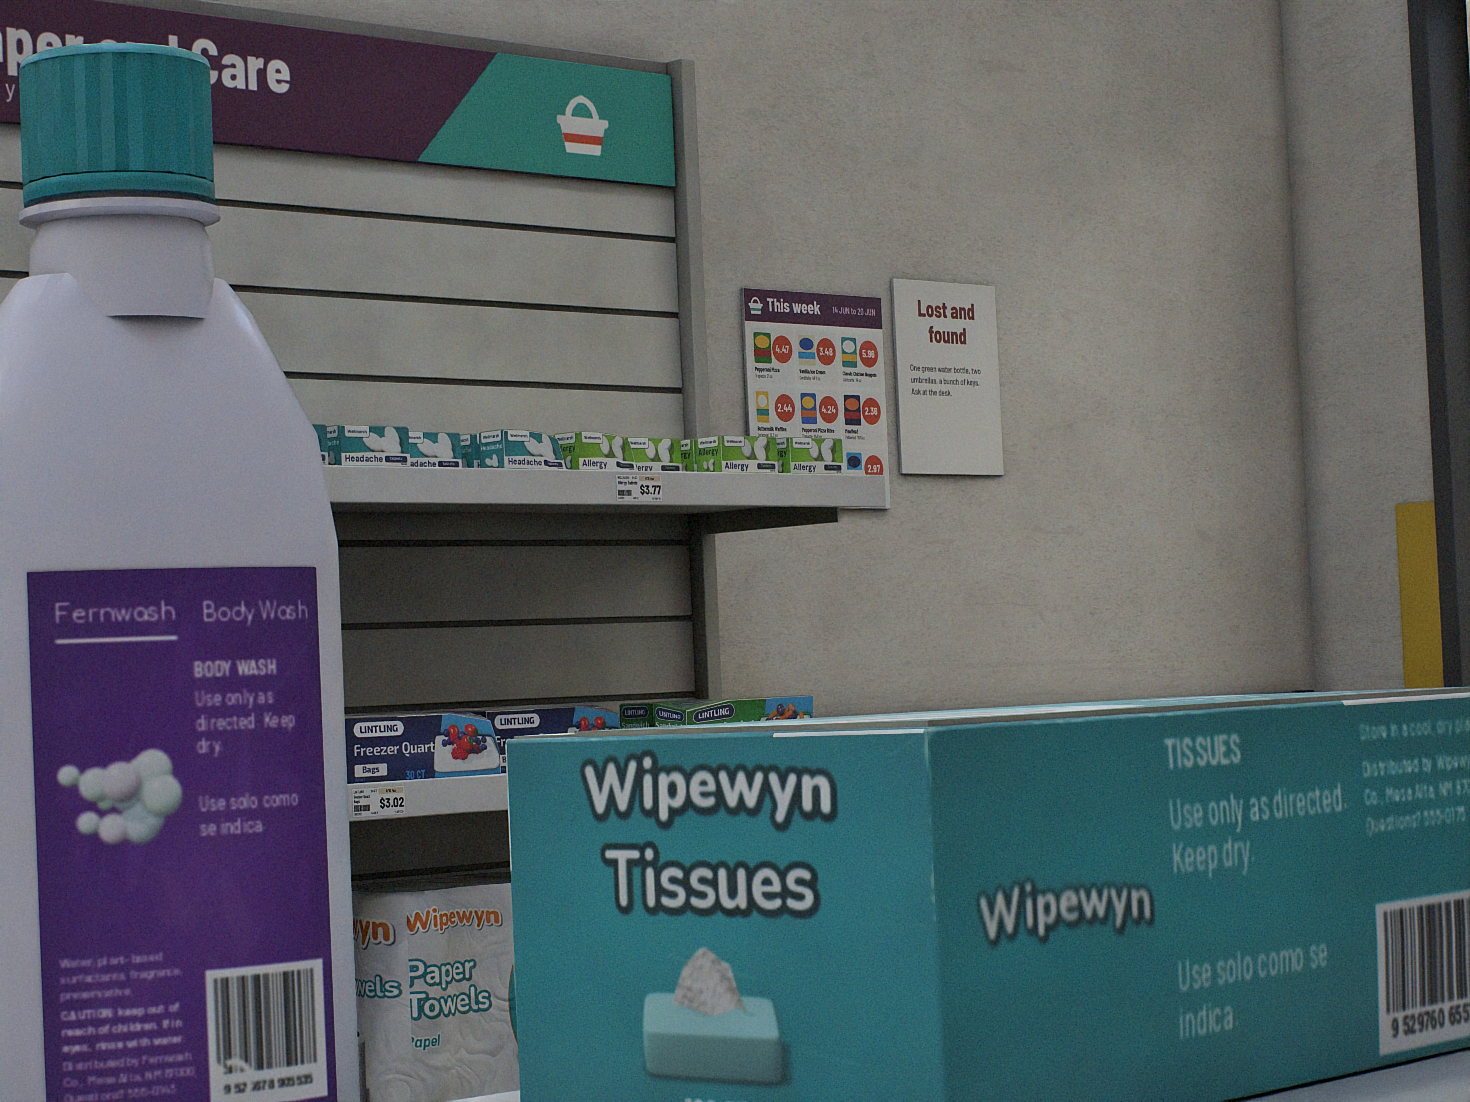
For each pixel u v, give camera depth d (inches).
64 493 21.59
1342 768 28.47
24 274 141.93
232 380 22.41
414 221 157.05
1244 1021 27.12
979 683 184.92
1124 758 26.11
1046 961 25.18
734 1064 25.60
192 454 22.05
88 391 21.80
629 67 167.34
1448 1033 29.57
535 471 143.53
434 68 157.70
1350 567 204.75
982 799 24.74
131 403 21.91
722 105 173.62
